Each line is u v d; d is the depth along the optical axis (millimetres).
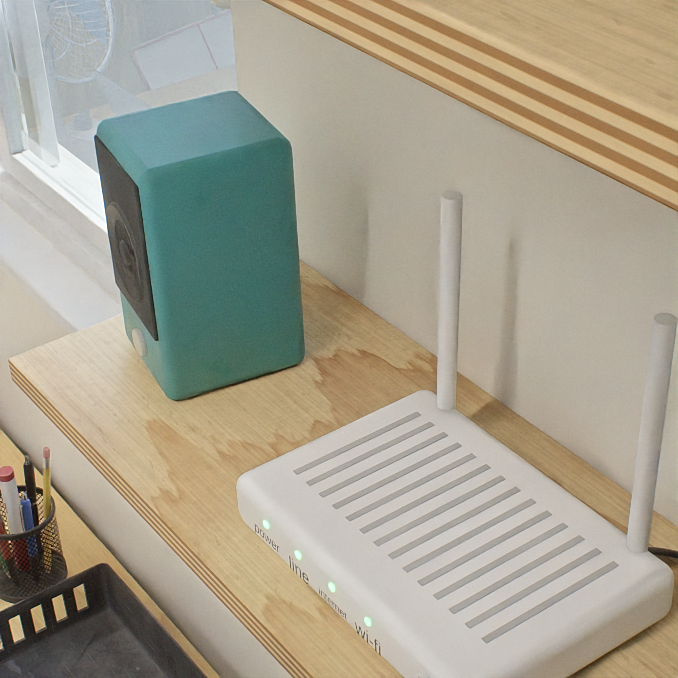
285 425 880
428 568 720
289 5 352
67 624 1518
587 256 774
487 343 883
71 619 1519
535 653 674
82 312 1455
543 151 773
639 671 708
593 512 752
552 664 681
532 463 841
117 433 880
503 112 298
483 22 299
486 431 867
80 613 1523
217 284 867
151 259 842
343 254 989
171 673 1450
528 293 830
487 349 885
